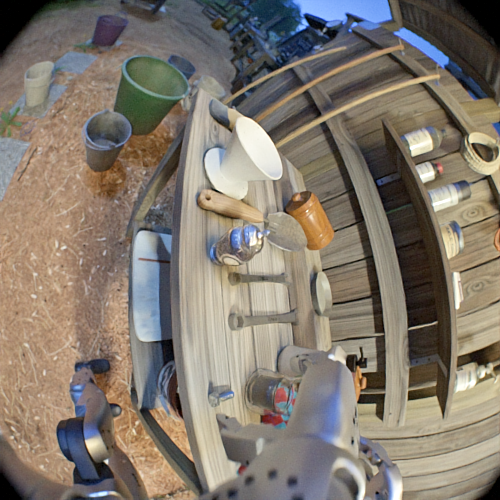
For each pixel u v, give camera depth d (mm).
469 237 321
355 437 67
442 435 286
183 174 272
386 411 423
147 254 731
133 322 643
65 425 126
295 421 78
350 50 619
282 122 976
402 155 396
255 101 1200
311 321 492
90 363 558
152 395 605
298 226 463
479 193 272
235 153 257
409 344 454
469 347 274
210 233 286
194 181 281
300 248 462
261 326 329
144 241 729
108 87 772
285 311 400
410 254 495
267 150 327
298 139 883
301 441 56
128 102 706
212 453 182
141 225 759
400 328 464
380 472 129
